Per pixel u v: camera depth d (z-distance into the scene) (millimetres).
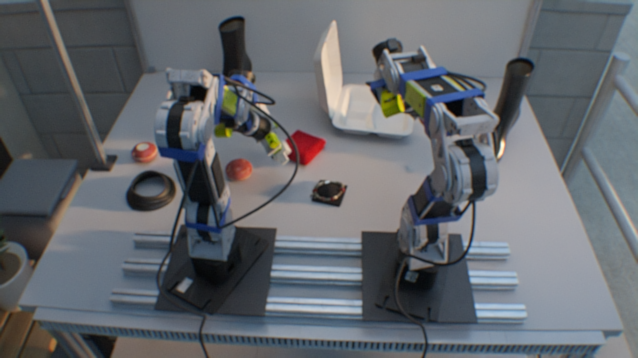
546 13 1543
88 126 1215
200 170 763
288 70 1652
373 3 1468
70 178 1644
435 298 954
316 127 1429
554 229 1137
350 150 1353
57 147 2020
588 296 999
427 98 728
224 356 1439
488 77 1624
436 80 790
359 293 1018
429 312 942
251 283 996
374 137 1393
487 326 956
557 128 1874
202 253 946
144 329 964
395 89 846
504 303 994
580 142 1874
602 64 1664
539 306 986
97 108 1870
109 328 982
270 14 1511
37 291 1020
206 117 756
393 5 1469
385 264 1028
